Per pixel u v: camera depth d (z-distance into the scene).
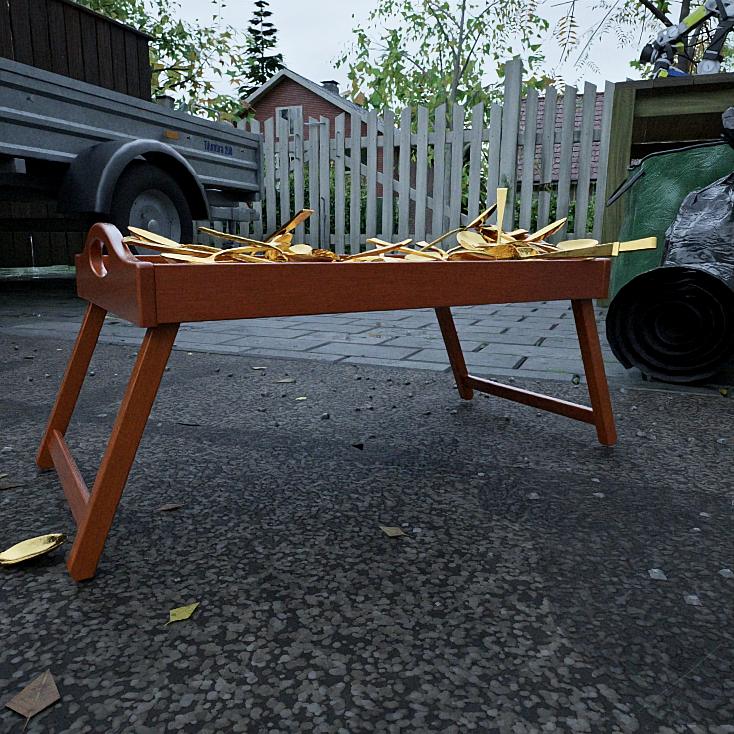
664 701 0.294
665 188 1.569
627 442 0.688
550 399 0.713
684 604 0.374
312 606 0.370
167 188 2.532
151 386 0.393
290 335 1.448
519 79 3.779
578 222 3.792
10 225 2.776
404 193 4.213
